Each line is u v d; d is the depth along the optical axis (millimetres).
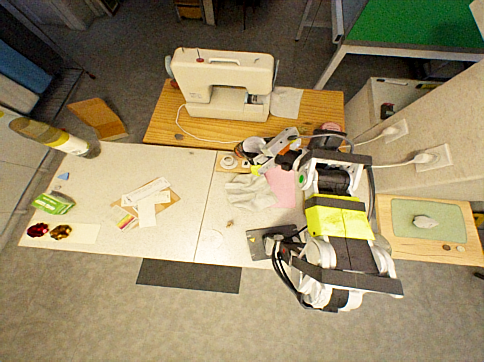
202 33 2087
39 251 1299
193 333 1150
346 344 1139
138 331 1150
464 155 400
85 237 549
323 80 1029
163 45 2015
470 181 399
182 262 1280
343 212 218
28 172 1348
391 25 706
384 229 615
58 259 1283
